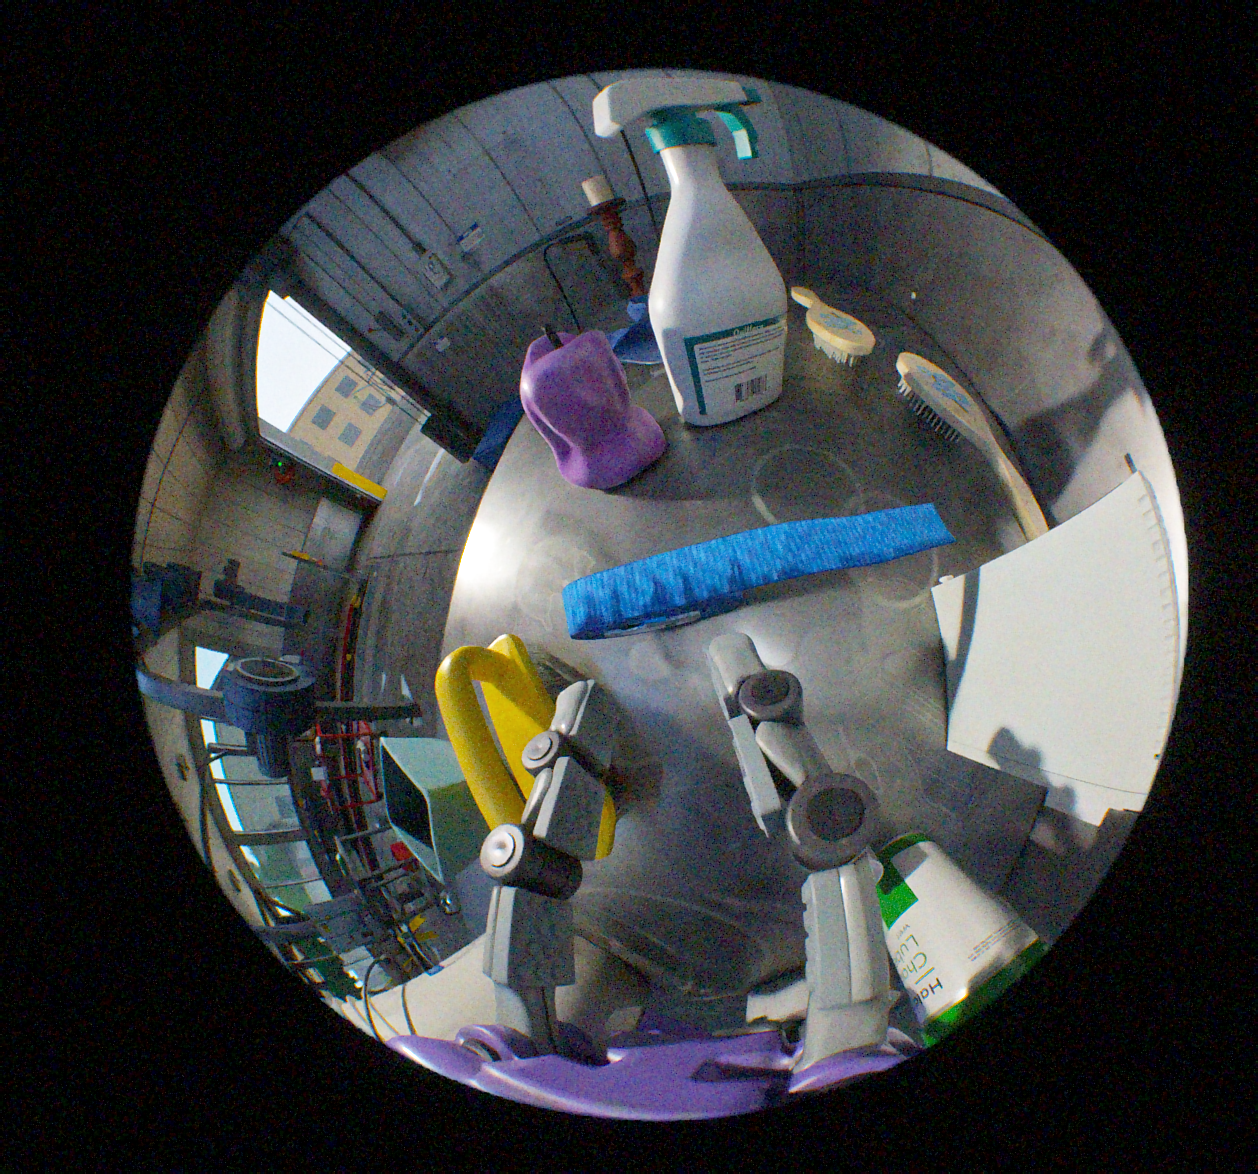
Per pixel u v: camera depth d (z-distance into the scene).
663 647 0.163
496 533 0.235
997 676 0.061
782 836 0.111
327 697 2.420
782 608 0.149
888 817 0.092
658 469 0.197
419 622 1.653
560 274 0.653
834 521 0.097
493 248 0.407
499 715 0.144
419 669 1.536
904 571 0.129
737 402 0.169
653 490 0.193
